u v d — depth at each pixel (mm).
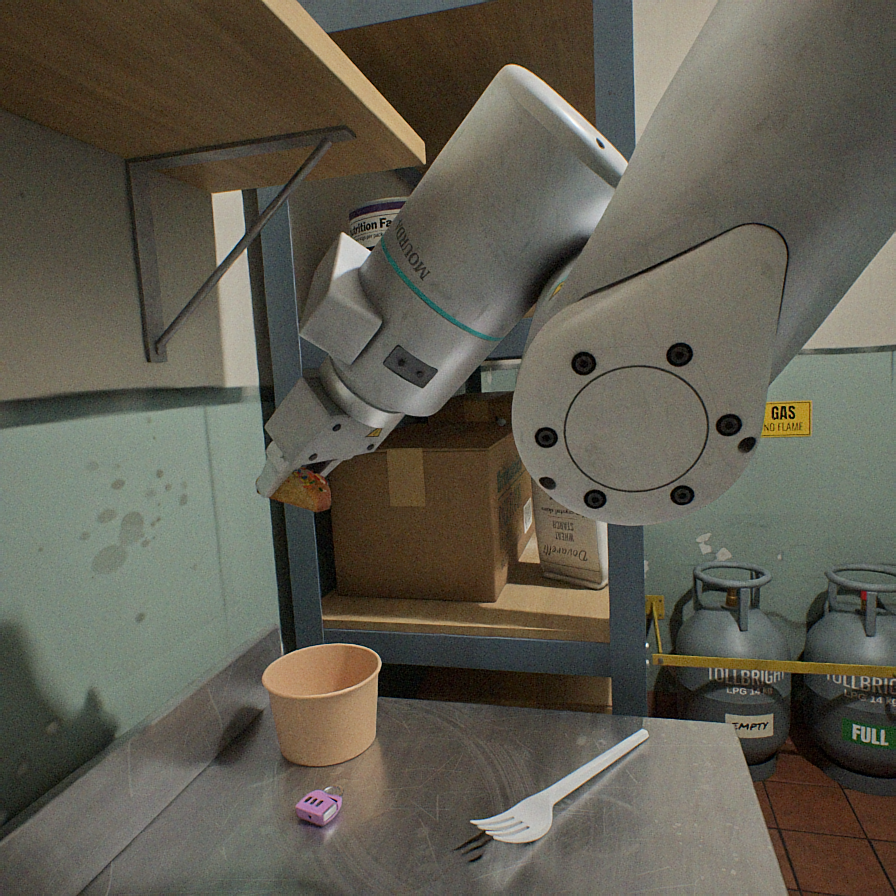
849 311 1965
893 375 1958
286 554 849
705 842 491
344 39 815
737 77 222
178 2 346
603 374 250
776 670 1759
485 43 846
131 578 580
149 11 353
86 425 535
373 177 1190
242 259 765
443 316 374
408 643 790
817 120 211
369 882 471
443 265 361
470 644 771
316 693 700
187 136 536
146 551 599
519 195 337
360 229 846
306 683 695
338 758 613
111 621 556
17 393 474
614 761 595
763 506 2095
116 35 375
